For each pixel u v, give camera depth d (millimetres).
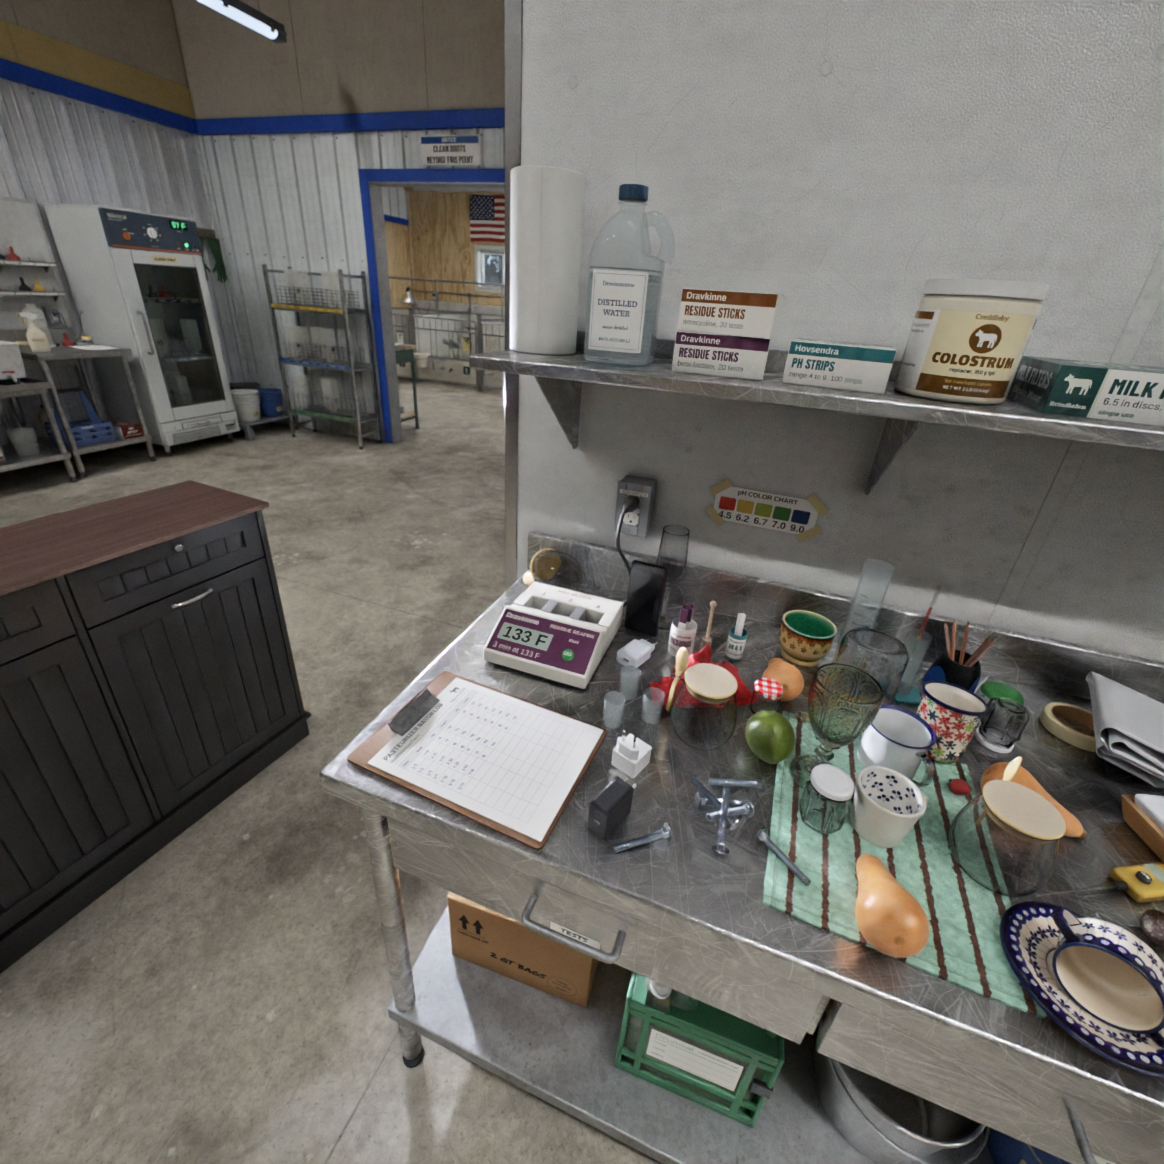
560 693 923
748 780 762
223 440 5233
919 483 978
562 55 909
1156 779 815
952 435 931
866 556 1060
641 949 670
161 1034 1161
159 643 1398
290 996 1237
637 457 1141
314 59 4308
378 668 2302
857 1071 1004
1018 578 982
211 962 1288
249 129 4704
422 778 742
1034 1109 549
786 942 583
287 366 5597
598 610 1058
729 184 900
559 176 849
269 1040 1164
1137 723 826
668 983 678
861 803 686
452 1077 1128
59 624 1187
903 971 565
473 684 924
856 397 723
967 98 765
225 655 1578
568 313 950
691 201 928
